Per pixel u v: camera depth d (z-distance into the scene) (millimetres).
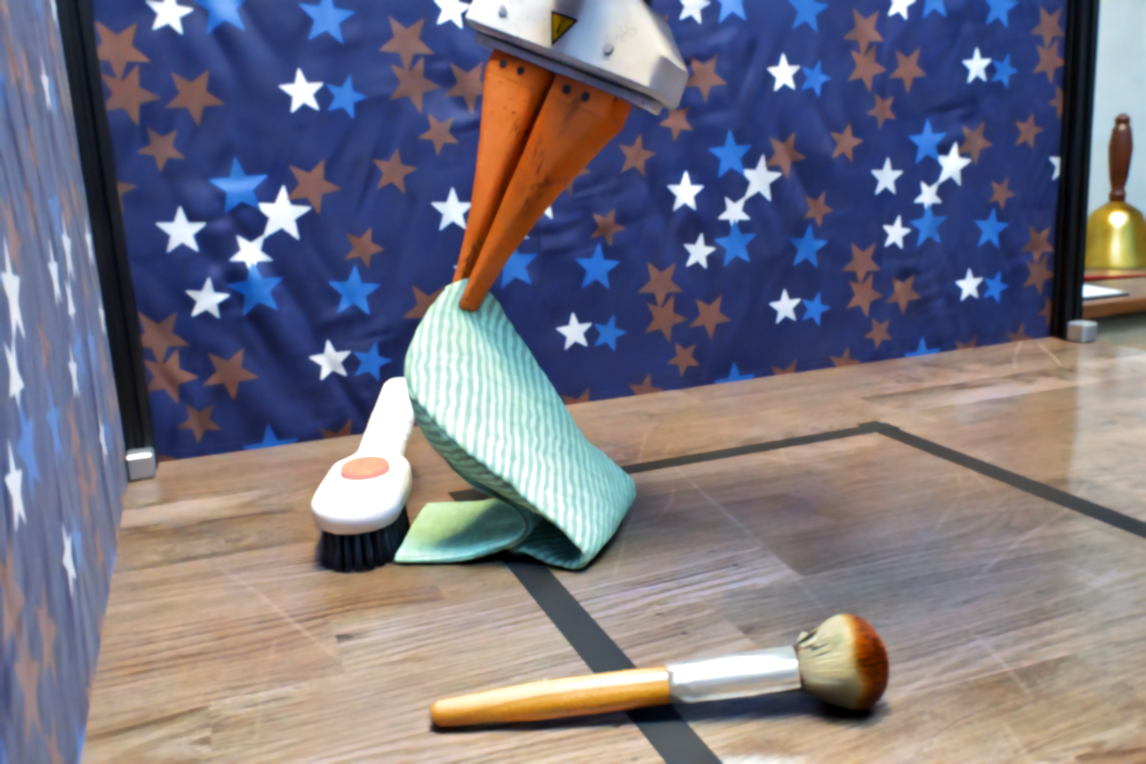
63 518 429
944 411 792
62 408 467
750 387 897
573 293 854
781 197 900
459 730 399
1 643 292
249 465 752
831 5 880
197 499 684
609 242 856
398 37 768
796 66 881
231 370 775
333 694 430
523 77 539
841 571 521
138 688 444
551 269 843
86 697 426
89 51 686
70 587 423
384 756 385
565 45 517
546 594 513
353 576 548
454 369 542
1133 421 741
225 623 501
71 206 609
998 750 368
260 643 479
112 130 717
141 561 584
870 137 918
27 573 341
